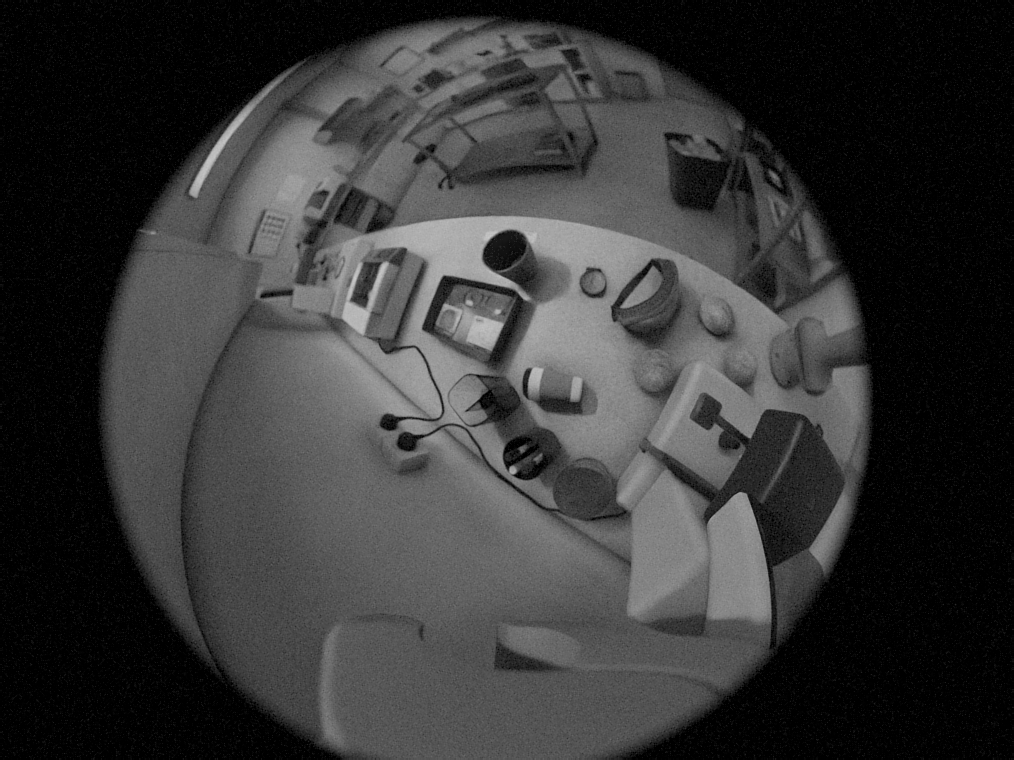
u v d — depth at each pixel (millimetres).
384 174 1793
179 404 103
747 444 97
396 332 697
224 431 210
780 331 132
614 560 339
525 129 1127
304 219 1617
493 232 478
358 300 667
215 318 239
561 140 784
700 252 683
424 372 635
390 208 2287
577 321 391
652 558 128
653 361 290
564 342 409
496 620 187
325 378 572
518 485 480
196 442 144
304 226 1806
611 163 831
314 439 347
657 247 274
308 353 669
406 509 317
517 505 433
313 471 284
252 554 113
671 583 82
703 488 167
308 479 265
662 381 285
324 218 1684
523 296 450
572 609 219
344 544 209
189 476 101
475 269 518
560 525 412
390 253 545
